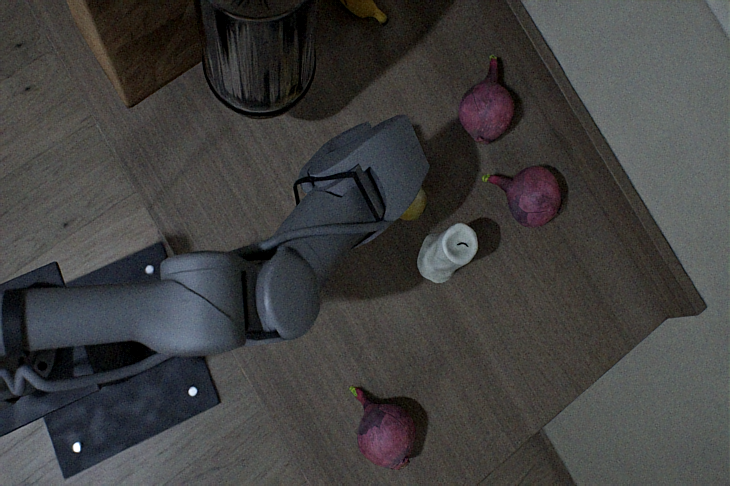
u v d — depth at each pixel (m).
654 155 0.905
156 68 0.890
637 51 0.837
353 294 0.956
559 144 1.038
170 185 0.934
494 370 0.976
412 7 1.026
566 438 1.720
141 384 1.735
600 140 0.972
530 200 0.949
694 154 0.842
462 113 0.974
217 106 0.958
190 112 0.951
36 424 1.694
